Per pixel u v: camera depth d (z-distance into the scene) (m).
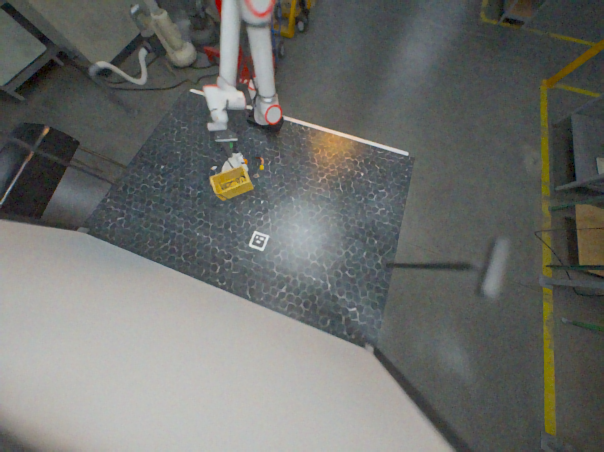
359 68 2.557
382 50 2.671
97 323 0.341
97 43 2.258
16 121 2.259
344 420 0.334
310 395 0.365
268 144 1.081
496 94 2.417
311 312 0.811
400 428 0.369
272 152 1.065
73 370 0.242
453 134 2.218
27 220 0.733
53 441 0.172
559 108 2.347
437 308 1.637
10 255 0.459
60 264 0.510
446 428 0.383
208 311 0.567
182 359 0.332
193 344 0.385
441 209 1.923
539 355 1.531
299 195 0.982
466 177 2.040
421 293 1.674
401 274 1.724
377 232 0.922
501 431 1.383
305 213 0.951
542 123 2.272
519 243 1.817
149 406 0.233
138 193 0.983
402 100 2.380
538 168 2.077
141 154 1.058
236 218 0.942
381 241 0.908
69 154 1.323
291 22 2.553
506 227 1.866
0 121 2.258
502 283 1.703
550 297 1.667
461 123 2.269
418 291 1.680
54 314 0.324
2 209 1.047
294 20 2.616
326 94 2.408
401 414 0.416
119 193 0.983
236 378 0.336
